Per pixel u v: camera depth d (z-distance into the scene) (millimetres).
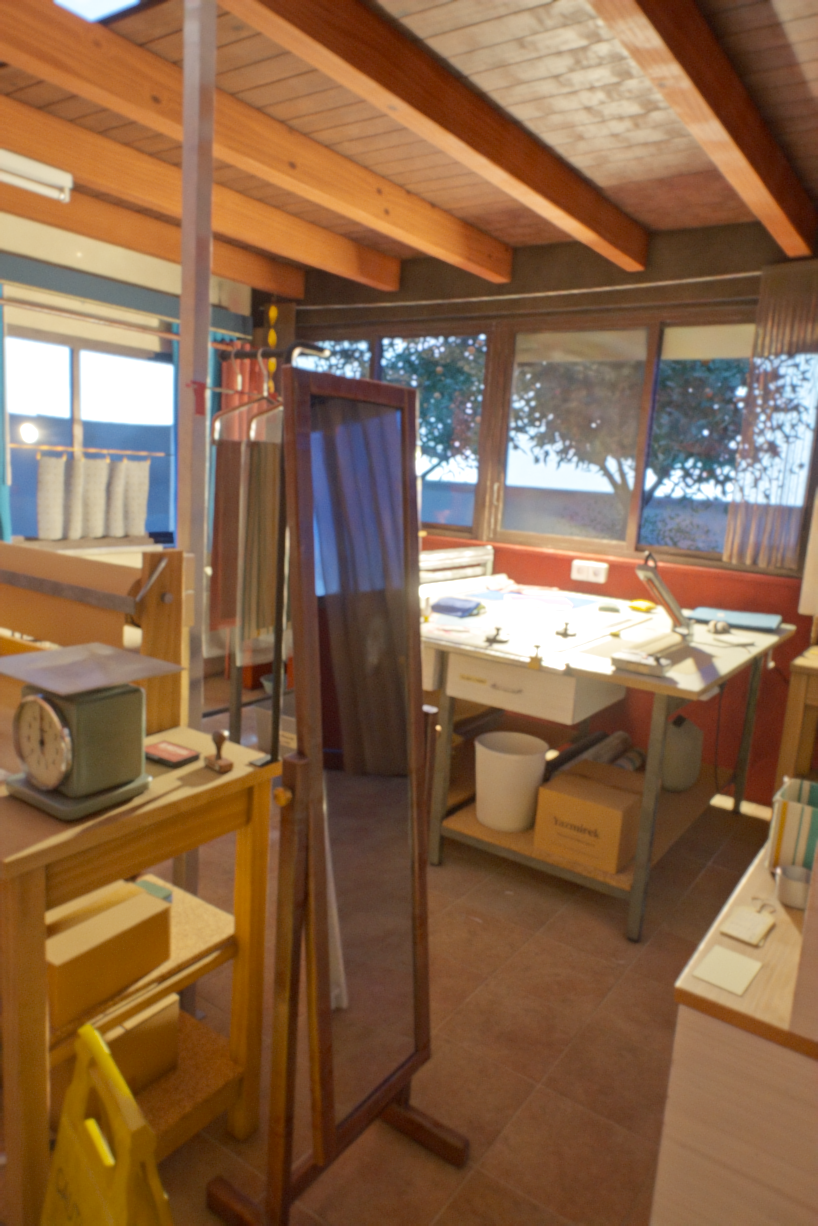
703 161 2981
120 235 4013
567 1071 2066
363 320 4861
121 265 4556
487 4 2068
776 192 2868
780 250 3559
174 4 2157
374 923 1581
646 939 2686
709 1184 1013
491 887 2959
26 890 1261
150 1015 1668
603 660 2714
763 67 2291
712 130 2325
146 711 1768
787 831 1301
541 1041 2170
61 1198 1169
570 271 4106
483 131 2617
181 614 1804
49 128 2927
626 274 3948
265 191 3623
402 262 4663
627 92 2487
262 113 2790
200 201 1798
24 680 1307
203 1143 1781
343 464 1441
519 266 4259
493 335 4450
